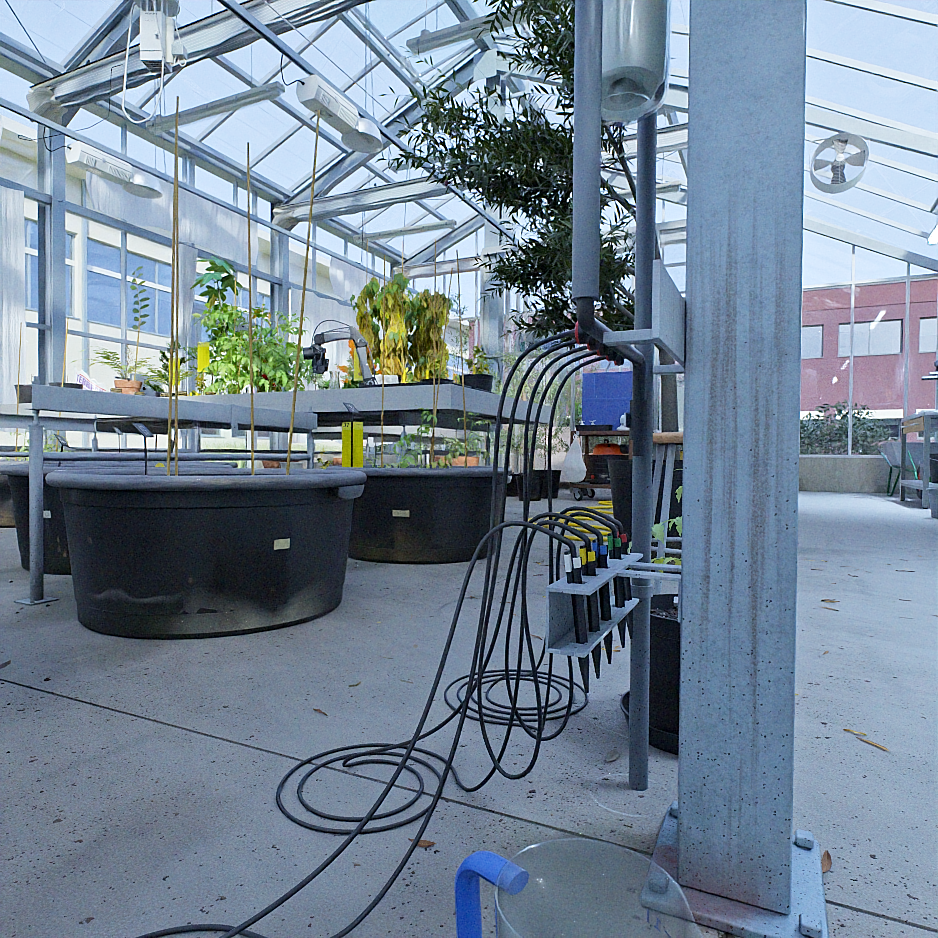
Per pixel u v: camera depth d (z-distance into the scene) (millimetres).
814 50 5208
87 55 5671
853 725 1039
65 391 1898
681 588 625
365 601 1889
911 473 8101
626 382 6218
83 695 1139
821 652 1430
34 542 1835
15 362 5516
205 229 7305
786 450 582
